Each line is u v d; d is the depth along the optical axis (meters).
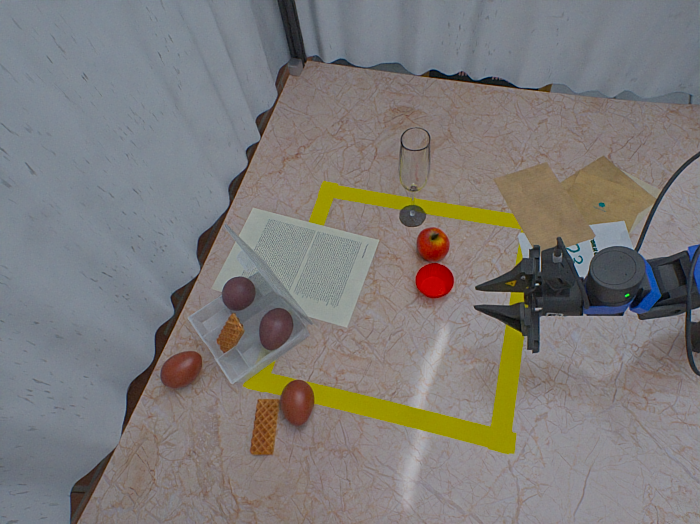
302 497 0.763
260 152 1.080
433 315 0.885
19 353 0.625
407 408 0.813
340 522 0.744
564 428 0.786
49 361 0.673
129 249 0.788
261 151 1.081
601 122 1.060
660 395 0.801
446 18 1.040
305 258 0.954
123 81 0.689
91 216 0.698
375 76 1.163
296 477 0.776
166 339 1.098
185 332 0.898
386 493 0.758
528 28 1.006
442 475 0.765
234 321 0.808
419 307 0.894
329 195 1.019
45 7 0.588
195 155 0.872
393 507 0.749
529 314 0.667
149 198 0.793
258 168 1.061
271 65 1.137
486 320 0.875
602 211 0.958
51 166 0.617
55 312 0.646
